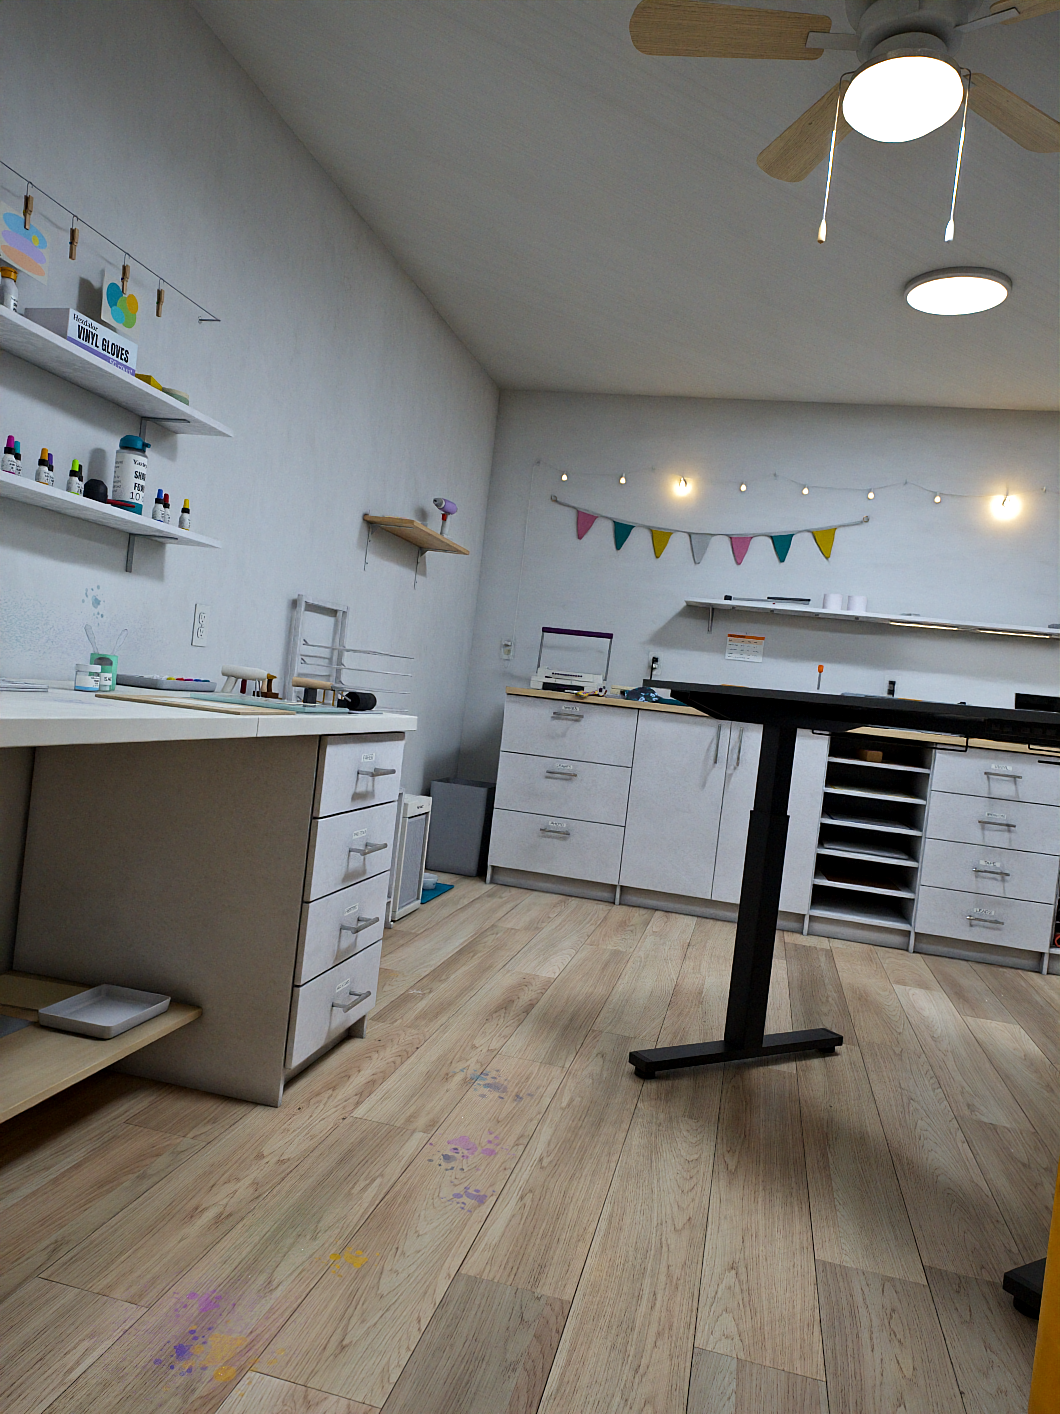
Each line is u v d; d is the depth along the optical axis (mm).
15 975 2149
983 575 4720
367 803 2271
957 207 2967
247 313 2829
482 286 3939
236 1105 2030
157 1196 1664
